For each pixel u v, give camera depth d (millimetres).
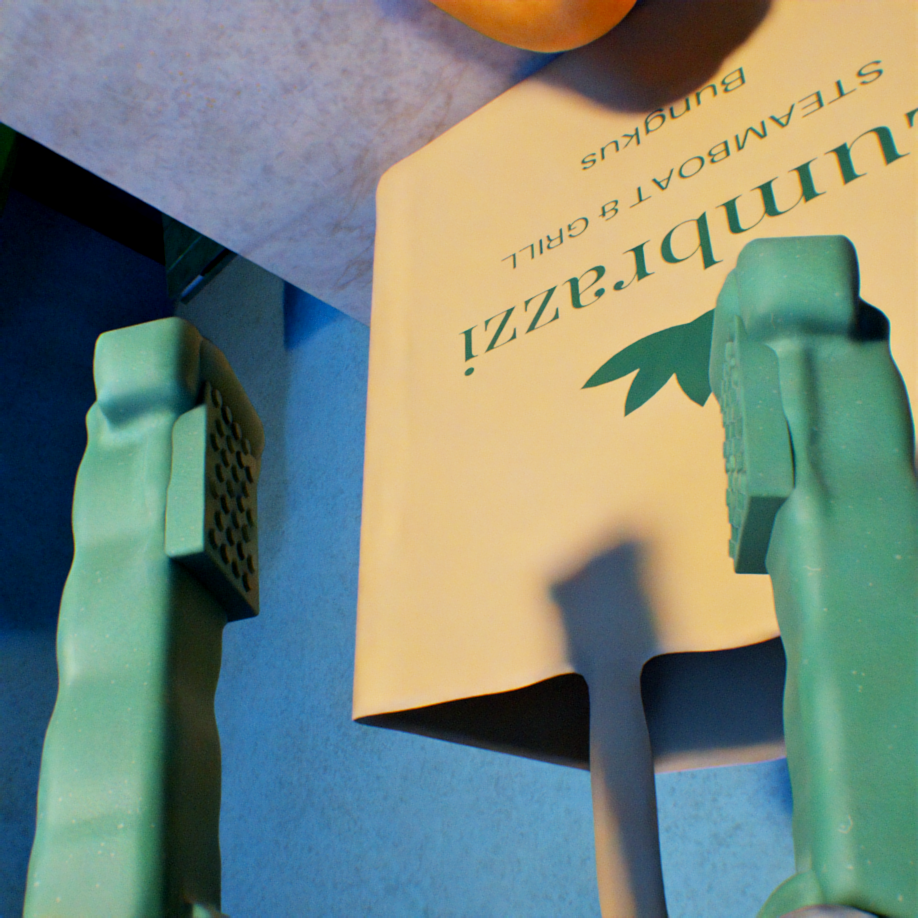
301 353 1166
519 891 662
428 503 274
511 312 280
